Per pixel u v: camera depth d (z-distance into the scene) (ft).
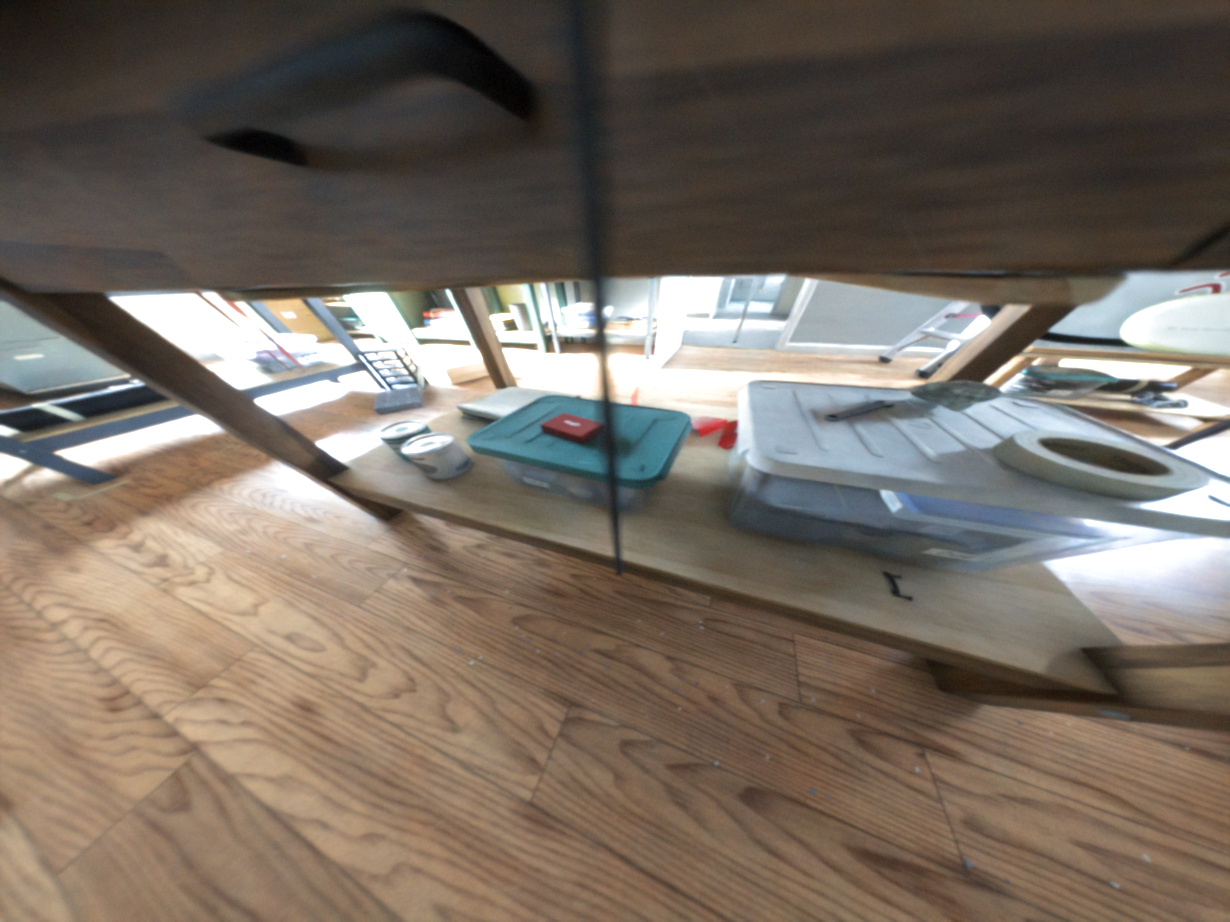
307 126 0.353
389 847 1.123
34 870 1.098
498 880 1.056
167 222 0.550
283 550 2.382
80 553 2.406
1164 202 0.221
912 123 0.227
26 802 1.244
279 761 1.332
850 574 1.348
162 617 1.924
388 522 2.629
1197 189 0.213
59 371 5.787
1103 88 0.194
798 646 1.687
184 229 0.551
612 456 0.337
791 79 0.227
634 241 0.346
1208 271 0.245
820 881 1.039
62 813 1.215
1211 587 1.930
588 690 1.532
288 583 2.120
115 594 2.077
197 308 7.942
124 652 1.746
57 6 0.333
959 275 0.355
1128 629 1.723
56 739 1.416
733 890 1.028
